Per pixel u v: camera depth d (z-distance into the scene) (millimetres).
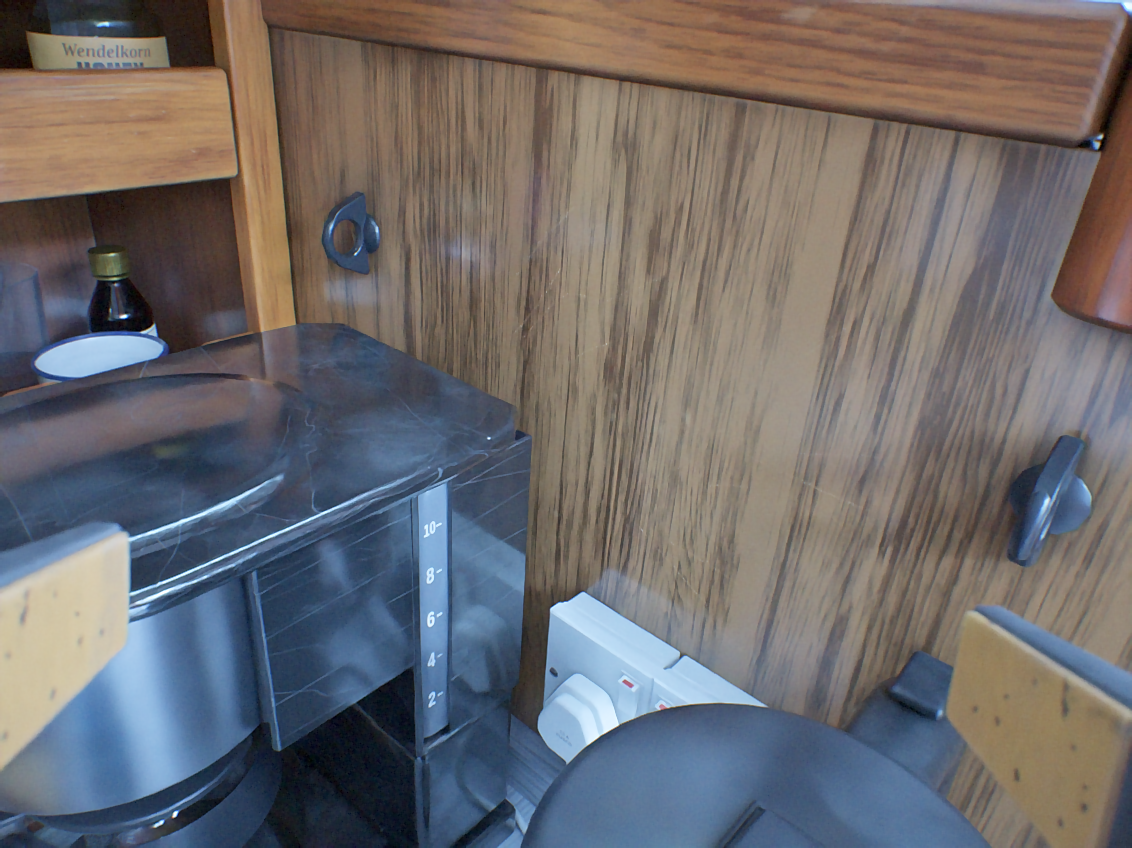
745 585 400
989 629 91
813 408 345
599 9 347
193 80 495
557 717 454
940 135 280
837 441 342
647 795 246
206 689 316
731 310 356
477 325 473
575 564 482
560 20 362
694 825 237
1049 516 287
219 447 337
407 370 428
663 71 336
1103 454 277
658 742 265
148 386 382
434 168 456
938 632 338
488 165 427
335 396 396
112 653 91
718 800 245
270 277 579
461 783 472
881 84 281
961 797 356
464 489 377
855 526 349
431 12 412
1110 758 71
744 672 418
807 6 290
